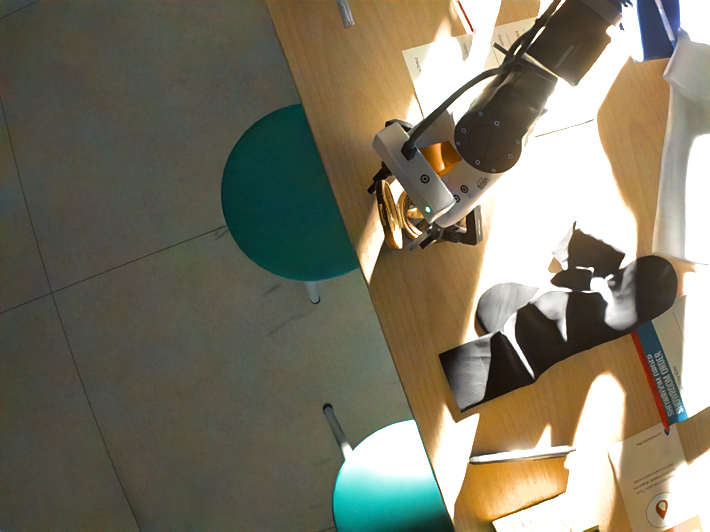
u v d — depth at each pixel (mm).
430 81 721
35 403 1460
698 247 715
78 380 1462
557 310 694
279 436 1459
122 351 1463
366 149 720
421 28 723
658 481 711
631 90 722
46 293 1466
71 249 1468
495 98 448
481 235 620
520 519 686
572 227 716
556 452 700
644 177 720
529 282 717
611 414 714
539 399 714
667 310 708
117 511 1455
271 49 1478
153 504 1455
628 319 708
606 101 721
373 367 1463
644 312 708
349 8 724
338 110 721
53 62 1478
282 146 1022
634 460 711
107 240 1469
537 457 701
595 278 710
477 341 713
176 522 1454
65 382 1461
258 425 1460
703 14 714
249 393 1461
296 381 1462
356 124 721
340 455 1458
